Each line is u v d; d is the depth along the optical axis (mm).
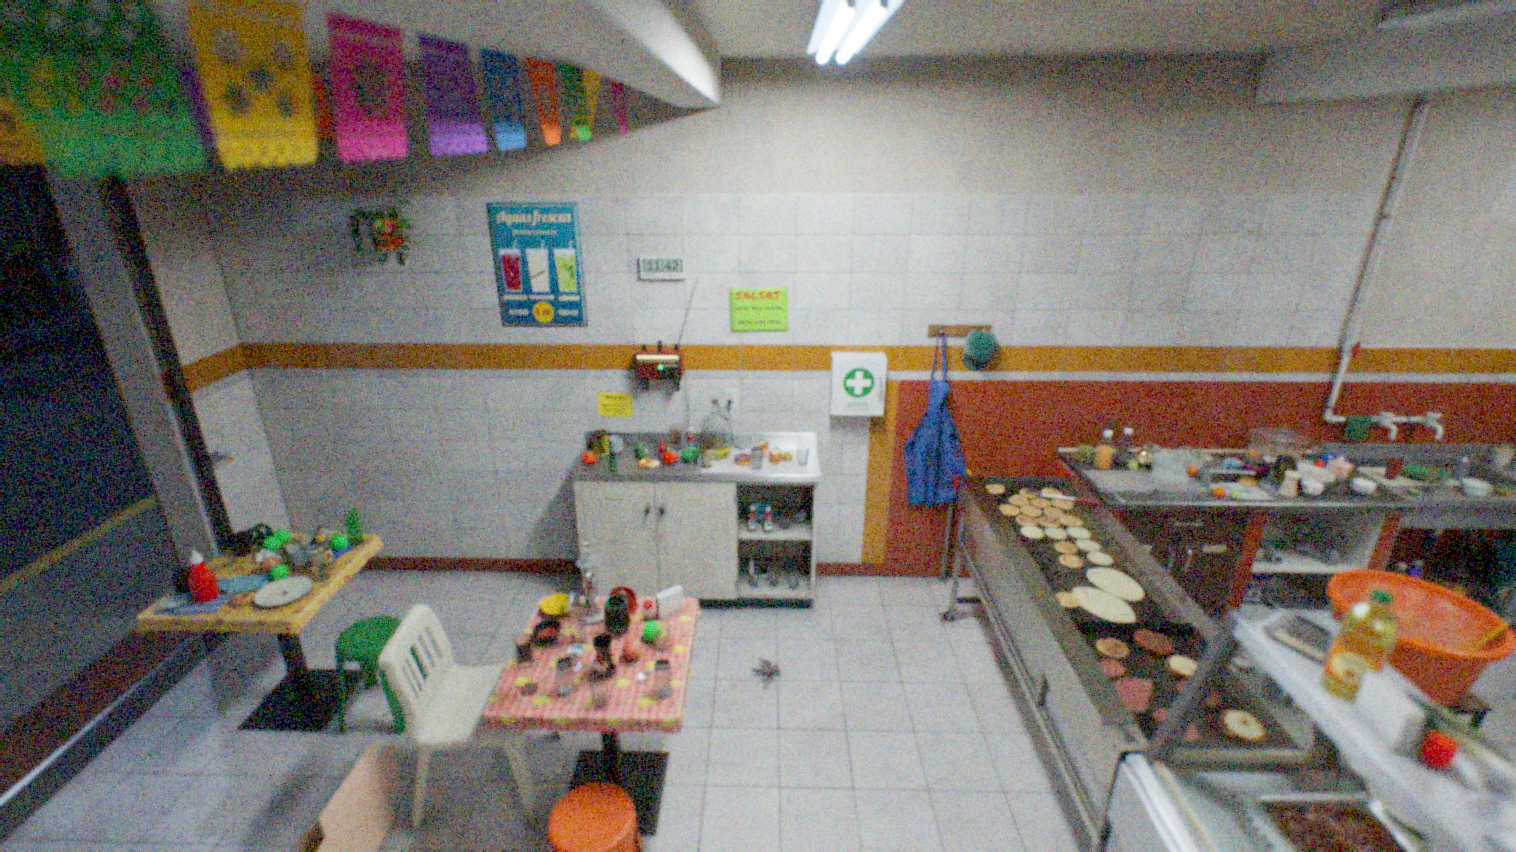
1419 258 3728
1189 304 3844
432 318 3998
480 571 4605
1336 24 2557
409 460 4329
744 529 4097
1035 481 3745
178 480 3743
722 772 3120
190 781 3088
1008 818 2901
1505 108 3459
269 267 3920
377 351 4079
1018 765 3148
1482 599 3995
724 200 3718
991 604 3375
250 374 4155
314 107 3619
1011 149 3593
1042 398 4064
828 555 4486
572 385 4120
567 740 3292
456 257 3869
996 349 3967
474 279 3910
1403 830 1835
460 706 2923
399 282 3929
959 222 3724
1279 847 1793
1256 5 2197
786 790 3031
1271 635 1768
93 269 3341
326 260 3896
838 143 3607
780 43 2967
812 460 4006
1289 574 4255
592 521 3974
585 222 3780
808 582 4257
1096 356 3964
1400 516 3591
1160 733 2016
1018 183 3651
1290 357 3933
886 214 3720
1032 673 2865
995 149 3595
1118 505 3566
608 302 3935
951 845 2790
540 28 1157
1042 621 2645
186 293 3706
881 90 3512
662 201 3729
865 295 3878
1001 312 3890
